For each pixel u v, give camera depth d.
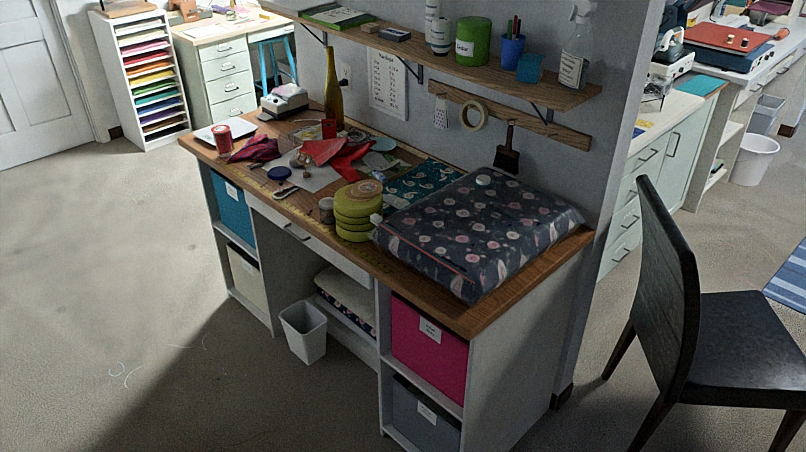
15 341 2.683
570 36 1.651
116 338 2.697
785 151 4.168
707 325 2.112
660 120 2.562
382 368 2.057
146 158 4.099
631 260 3.159
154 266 3.124
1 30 3.630
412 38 1.989
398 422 2.187
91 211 3.556
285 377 2.509
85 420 2.333
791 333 2.715
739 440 2.254
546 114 1.807
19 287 2.988
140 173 3.929
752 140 3.833
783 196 3.681
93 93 4.100
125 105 4.078
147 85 4.079
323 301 2.659
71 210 3.565
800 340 2.679
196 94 4.171
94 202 3.638
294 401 2.407
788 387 1.881
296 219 1.929
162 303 2.888
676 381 1.903
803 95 4.174
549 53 1.721
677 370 1.873
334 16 2.144
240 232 2.538
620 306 2.865
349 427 2.305
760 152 3.606
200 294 2.942
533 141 1.895
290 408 2.379
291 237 2.506
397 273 1.686
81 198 3.676
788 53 3.392
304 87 2.716
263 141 2.351
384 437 2.268
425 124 2.230
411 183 2.083
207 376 2.514
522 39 1.721
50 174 3.920
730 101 3.124
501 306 1.574
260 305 2.734
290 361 2.582
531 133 1.888
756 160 3.654
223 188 2.475
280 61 4.928
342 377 2.508
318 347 2.539
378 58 2.246
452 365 1.769
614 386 2.467
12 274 3.072
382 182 2.093
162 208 3.581
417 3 2.009
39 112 3.983
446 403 1.844
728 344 2.034
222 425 2.313
